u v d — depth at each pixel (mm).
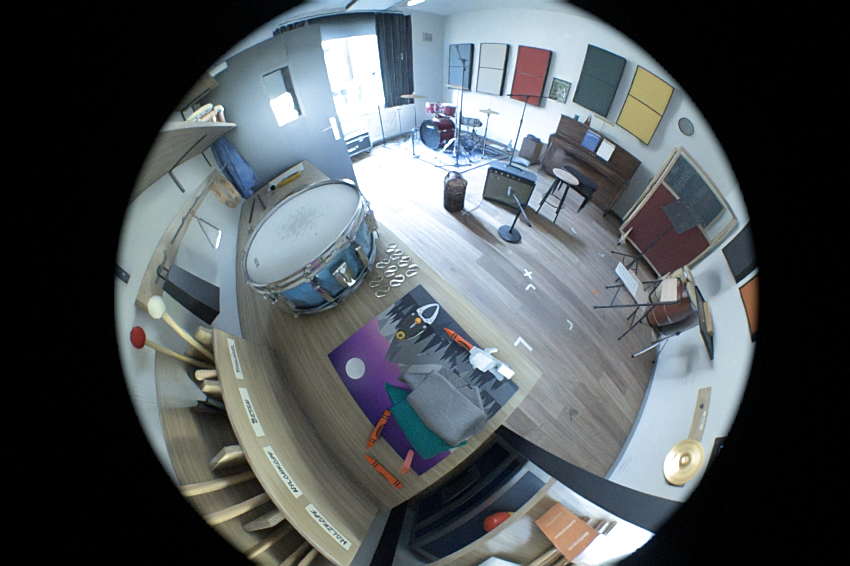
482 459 437
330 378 344
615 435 833
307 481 154
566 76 1022
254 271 291
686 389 451
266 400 221
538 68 1161
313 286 316
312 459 209
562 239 1763
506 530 112
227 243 478
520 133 2555
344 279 367
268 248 319
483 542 103
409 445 287
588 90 963
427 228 1759
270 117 562
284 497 94
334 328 396
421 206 1921
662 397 691
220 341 184
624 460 619
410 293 433
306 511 99
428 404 302
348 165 1395
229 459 81
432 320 391
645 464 394
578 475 125
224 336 201
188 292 159
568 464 158
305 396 320
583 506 107
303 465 179
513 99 2030
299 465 171
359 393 331
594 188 1604
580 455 821
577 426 944
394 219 1825
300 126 799
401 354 371
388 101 2277
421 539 187
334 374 349
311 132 906
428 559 160
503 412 319
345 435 290
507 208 1948
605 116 1110
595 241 1802
